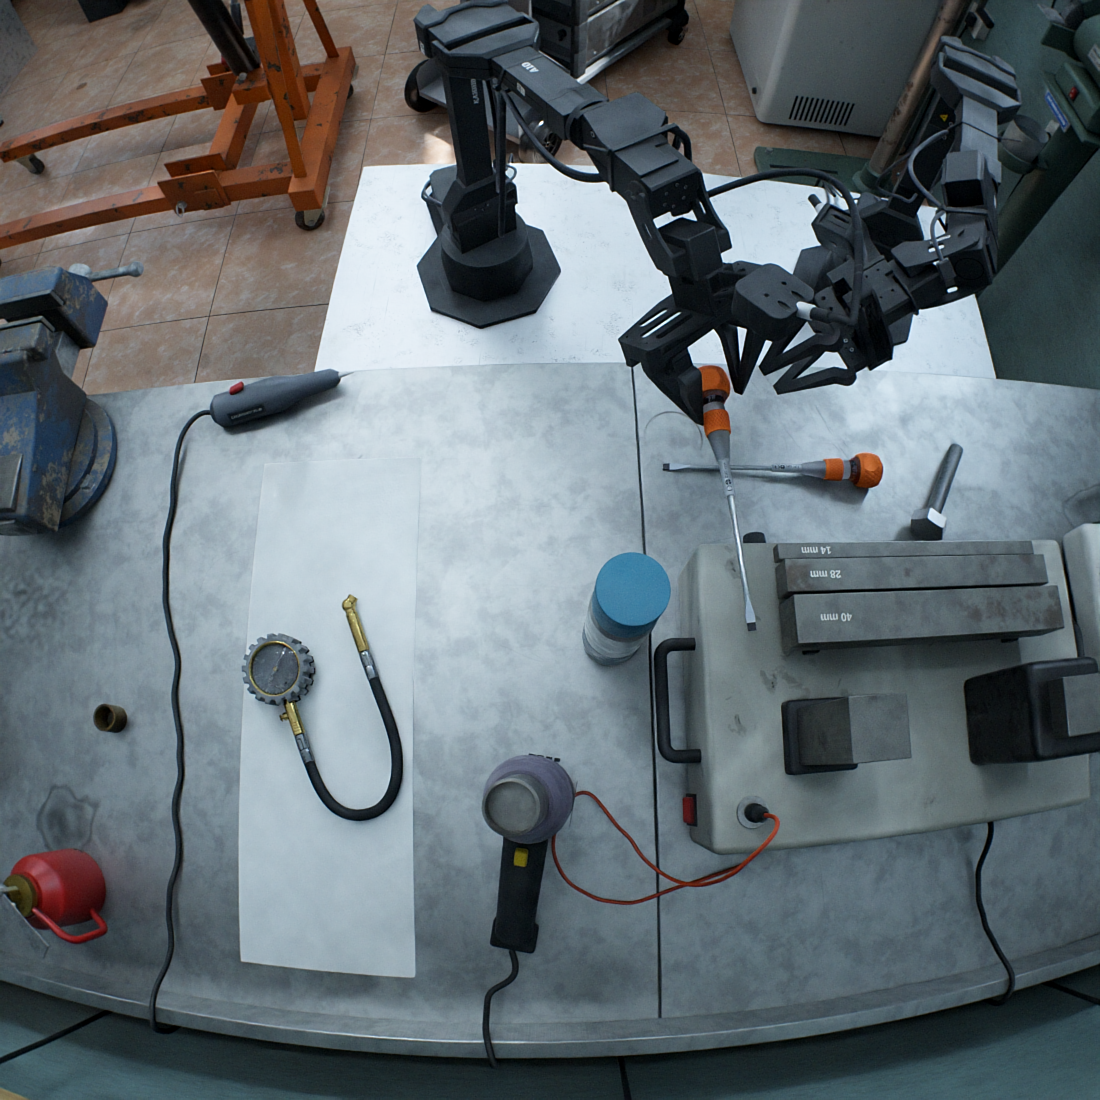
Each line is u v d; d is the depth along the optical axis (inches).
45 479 26.51
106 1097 19.33
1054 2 42.37
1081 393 31.14
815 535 28.86
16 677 27.04
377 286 39.39
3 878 24.41
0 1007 24.68
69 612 27.92
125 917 24.26
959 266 20.16
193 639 27.63
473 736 26.62
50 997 27.97
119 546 28.79
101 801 25.62
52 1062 20.86
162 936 24.12
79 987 21.64
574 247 40.11
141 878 24.77
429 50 23.31
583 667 27.37
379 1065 26.90
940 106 26.24
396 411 30.49
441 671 27.32
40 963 23.22
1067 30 35.10
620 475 29.60
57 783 25.76
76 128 74.19
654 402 30.58
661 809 25.82
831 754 18.68
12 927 23.79
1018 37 51.06
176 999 22.66
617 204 41.15
